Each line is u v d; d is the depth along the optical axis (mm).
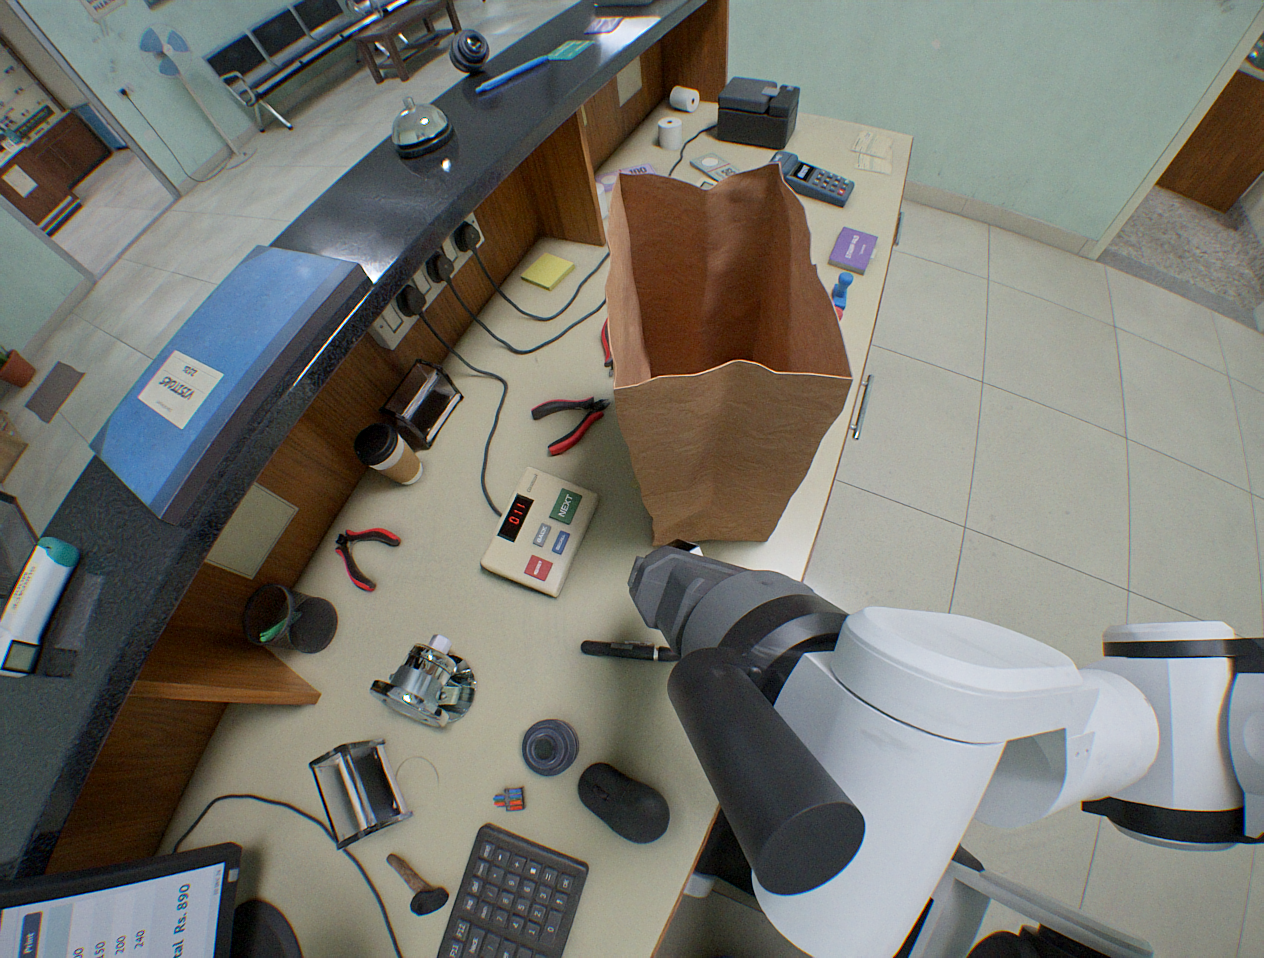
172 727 495
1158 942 744
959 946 322
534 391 746
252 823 501
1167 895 790
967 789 118
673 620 280
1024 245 1798
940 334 1623
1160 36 964
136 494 334
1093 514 1267
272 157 3129
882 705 129
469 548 643
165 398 381
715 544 608
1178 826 168
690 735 164
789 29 1568
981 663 123
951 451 1420
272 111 3201
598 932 429
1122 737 172
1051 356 1534
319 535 669
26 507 1849
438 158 529
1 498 1818
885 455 1442
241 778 528
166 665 385
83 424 2048
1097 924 228
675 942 951
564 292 838
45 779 247
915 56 1450
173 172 3013
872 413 1511
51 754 256
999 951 257
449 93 630
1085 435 1383
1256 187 1622
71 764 259
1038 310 1632
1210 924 725
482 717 544
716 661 187
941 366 1562
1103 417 1403
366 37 3061
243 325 408
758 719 146
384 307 448
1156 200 1902
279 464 568
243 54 2987
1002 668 121
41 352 2535
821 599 221
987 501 1335
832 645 191
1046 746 148
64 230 3673
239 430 366
